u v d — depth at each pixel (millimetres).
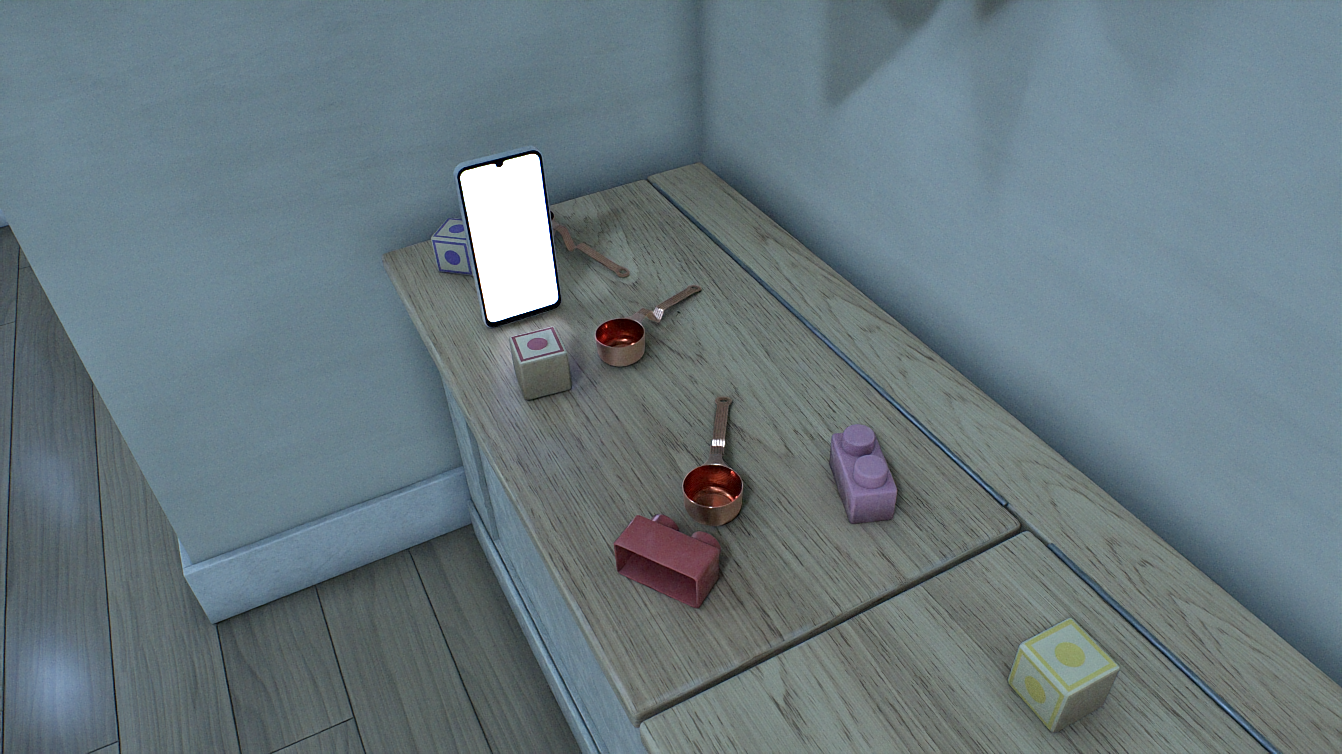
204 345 1006
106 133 849
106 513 1363
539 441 773
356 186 989
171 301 963
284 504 1170
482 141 1028
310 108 923
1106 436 716
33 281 1860
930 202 813
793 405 795
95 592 1251
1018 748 554
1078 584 643
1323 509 570
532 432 782
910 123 802
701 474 713
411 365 1146
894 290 904
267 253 984
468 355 865
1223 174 559
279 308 1024
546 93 1032
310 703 1113
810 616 632
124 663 1163
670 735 570
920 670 597
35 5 770
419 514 1267
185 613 1220
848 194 920
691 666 606
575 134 1077
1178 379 638
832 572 660
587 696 985
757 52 983
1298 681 578
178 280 955
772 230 1012
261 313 1017
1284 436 578
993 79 701
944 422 772
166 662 1163
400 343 1121
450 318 911
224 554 1164
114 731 1091
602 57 1040
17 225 855
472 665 1146
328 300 1046
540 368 794
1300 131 509
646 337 875
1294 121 510
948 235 806
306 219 983
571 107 1056
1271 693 573
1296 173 518
